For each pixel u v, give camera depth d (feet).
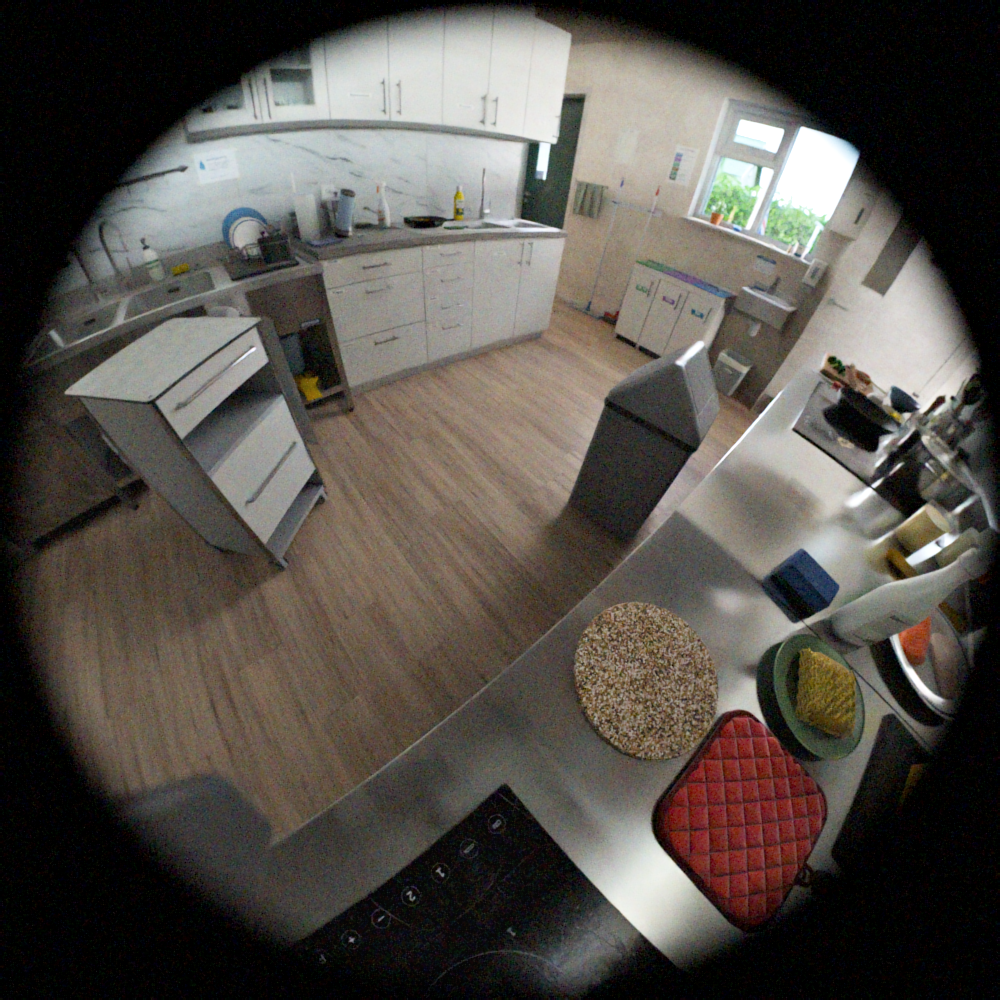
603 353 9.203
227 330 2.634
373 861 0.761
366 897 0.685
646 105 6.317
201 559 4.132
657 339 8.883
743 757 0.975
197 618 3.620
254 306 4.078
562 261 11.201
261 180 4.230
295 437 3.882
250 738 2.924
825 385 3.334
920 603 0.969
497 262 6.586
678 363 3.067
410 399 6.866
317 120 3.510
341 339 5.608
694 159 6.426
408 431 6.206
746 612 1.393
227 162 3.706
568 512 5.318
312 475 4.599
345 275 4.887
